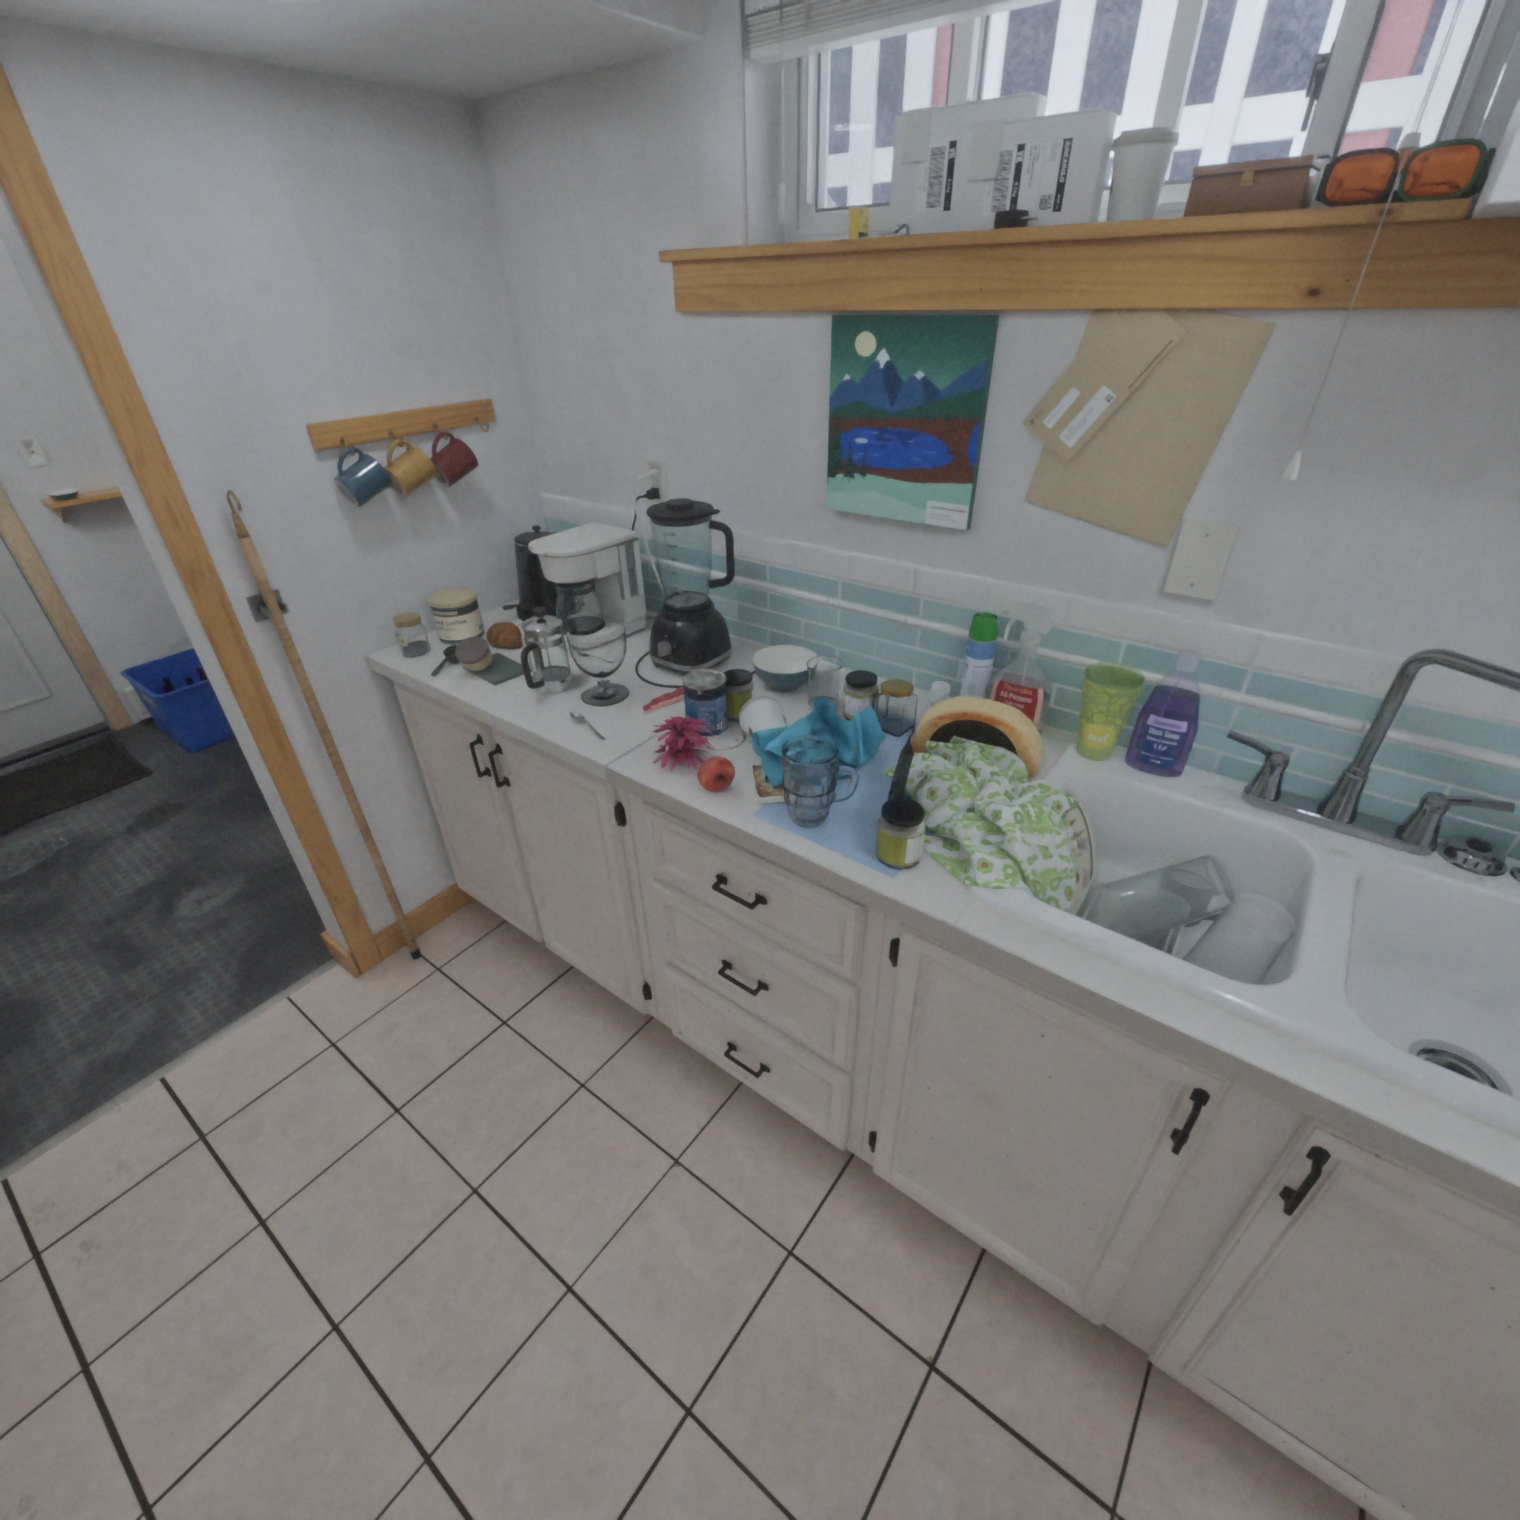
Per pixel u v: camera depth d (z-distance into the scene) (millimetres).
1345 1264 939
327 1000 2094
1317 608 1152
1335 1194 903
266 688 1716
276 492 1624
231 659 1639
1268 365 1060
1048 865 1164
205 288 1421
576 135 1574
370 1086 1863
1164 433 1168
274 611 1652
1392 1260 895
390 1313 1446
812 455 1570
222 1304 1466
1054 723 1494
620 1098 1819
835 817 1267
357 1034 1995
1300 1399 1091
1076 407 1219
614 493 1983
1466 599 1042
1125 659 1353
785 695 1652
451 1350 1393
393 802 2094
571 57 1406
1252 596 1197
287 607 1657
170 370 1418
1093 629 1364
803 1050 1511
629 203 1569
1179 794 1271
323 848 1951
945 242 1205
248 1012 2063
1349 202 935
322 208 1530
